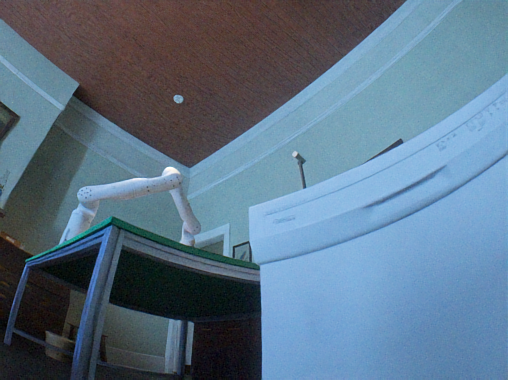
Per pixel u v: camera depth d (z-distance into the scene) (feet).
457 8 8.087
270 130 12.099
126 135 13.213
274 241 1.387
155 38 11.008
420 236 0.978
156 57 11.363
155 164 13.319
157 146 13.641
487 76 5.826
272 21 10.596
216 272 1.874
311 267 1.179
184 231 3.956
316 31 10.726
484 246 0.668
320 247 1.247
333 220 1.306
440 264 0.766
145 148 13.502
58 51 11.469
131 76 11.811
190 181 13.848
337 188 1.465
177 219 11.542
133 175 11.925
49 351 1.870
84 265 2.531
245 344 3.716
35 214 7.347
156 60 11.423
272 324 0.934
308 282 1.101
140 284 2.688
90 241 1.883
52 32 11.087
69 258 2.120
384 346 0.497
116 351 4.241
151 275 2.370
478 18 7.117
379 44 10.331
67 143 10.710
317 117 10.297
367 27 10.623
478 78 6.048
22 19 10.896
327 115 10.054
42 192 8.243
